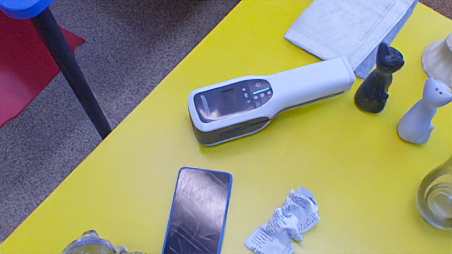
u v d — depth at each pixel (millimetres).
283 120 729
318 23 777
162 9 1728
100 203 689
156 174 703
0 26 1164
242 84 686
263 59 768
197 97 681
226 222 675
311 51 762
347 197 684
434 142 711
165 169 705
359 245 660
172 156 712
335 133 719
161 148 717
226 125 669
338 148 711
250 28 789
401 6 789
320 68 691
